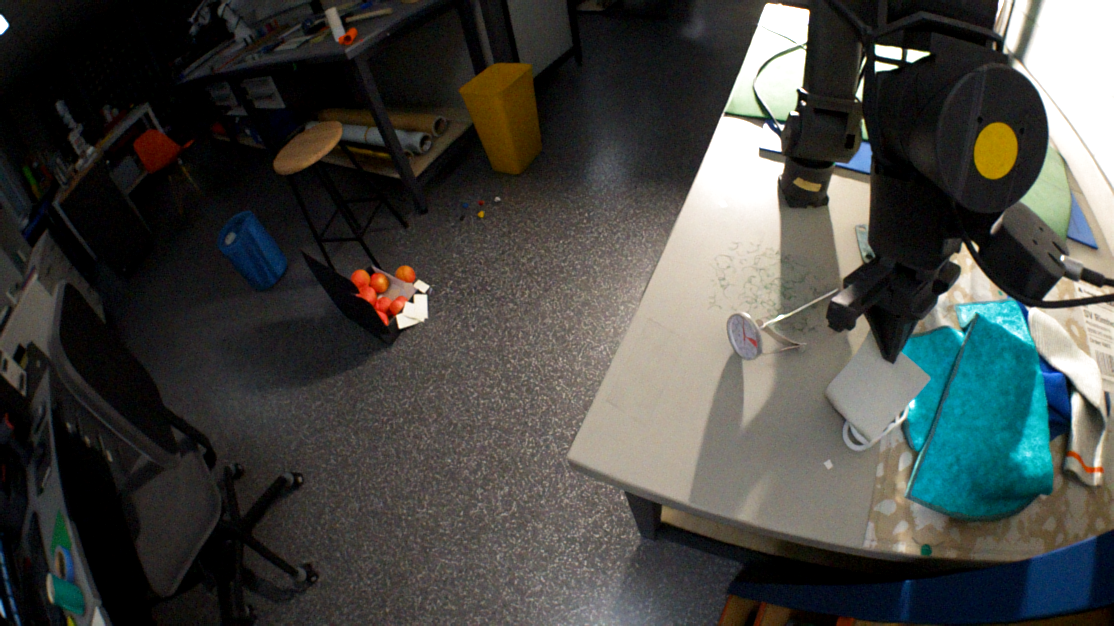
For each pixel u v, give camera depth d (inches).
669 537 33.33
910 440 11.10
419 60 90.79
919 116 5.60
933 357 12.97
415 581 35.17
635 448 12.67
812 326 14.96
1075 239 15.48
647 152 83.54
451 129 84.43
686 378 14.18
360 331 59.61
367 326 56.20
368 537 38.40
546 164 83.88
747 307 15.88
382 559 36.66
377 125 62.53
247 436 46.62
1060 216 16.52
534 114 80.27
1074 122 19.79
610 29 136.59
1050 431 9.71
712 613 32.00
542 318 59.06
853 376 11.77
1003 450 9.37
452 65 88.31
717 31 129.11
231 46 101.06
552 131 92.33
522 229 71.71
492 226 72.96
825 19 13.52
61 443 16.96
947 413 11.15
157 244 85.85
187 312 65.08
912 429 11.30
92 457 21.34
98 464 21.76
